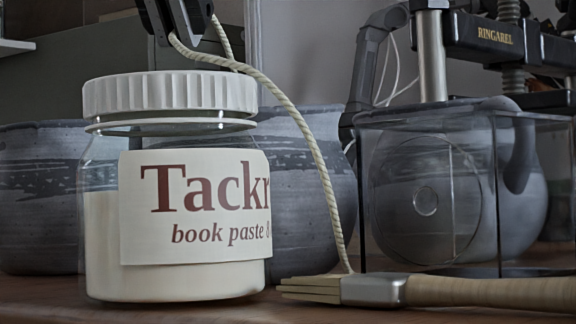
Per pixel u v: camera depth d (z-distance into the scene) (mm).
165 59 2481
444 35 926
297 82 2639
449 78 3046
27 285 541
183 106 390
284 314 357
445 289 342
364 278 361
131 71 2477
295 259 479
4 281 578
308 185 478
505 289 324
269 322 338
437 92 919
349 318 336
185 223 381
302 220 474
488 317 320
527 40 1031
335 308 371
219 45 2630
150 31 467
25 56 2773
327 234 485
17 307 429
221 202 387
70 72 2637
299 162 482
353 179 510
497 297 326
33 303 429
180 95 390
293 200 472
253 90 417
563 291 307
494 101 573
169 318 367
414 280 353
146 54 2444
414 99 3046
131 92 392
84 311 400
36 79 2735
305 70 2667
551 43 1075
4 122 2827
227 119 398
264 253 403
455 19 922
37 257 607
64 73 2654
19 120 2780
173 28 465
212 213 385
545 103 874
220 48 2632
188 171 383
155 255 380
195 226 382
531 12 2504
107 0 2720
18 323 425
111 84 397
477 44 949
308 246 479
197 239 382
